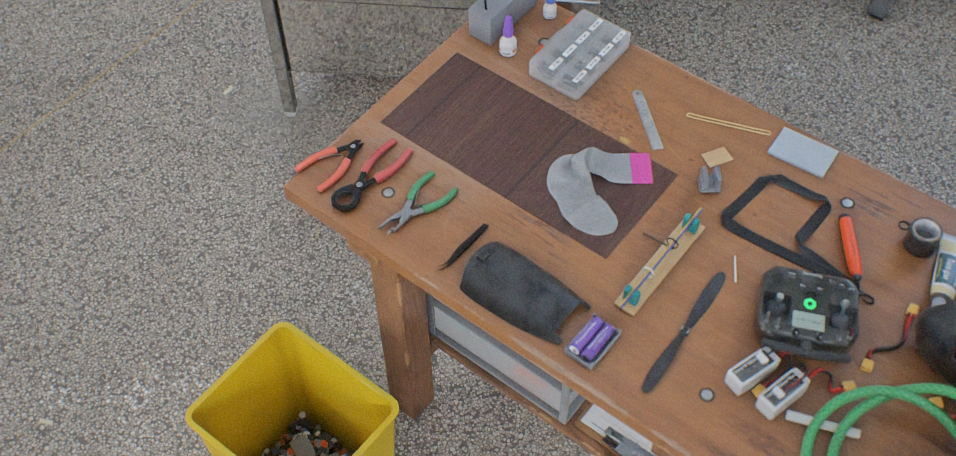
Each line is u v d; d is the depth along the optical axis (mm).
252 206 2788
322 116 2965
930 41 3096
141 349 2548
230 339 2560
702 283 1768
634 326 1722
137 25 3184
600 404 1665
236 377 2048
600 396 1652
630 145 1940
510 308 1723
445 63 2064
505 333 1719
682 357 1689
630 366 1681
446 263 1781
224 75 3060
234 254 2702
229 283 2652
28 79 3063
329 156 1929
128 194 2818
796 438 1607
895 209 1849
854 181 1885
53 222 2768
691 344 1702
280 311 2603
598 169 1892
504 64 2062
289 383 2215
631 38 3121
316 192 1889
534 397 2195
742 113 1980
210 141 2919
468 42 2097
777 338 1668
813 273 1721
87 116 2978
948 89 2987
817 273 1722
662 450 1678
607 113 1986
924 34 3112
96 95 3023
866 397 1644
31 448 2405
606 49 2030
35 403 2470
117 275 2671
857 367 1674
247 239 2728
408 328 2151
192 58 3101
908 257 1791
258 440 2221
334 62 2806
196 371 2511
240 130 2940
